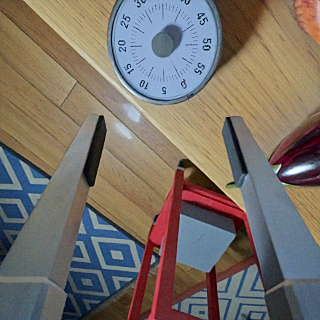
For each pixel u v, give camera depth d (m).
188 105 0.192
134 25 0.150
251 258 1.433
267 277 0.063
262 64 0.171
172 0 0.141
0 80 1.122
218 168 0.215
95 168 0.086
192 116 0.196
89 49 0.182
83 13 0.171
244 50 0.168
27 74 1.090
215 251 1.021
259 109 0.186
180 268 1.579
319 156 0.147
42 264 0.056
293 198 0.219
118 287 1.760
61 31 0.179
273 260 0.060
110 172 1.284
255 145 0.086
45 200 0.069
